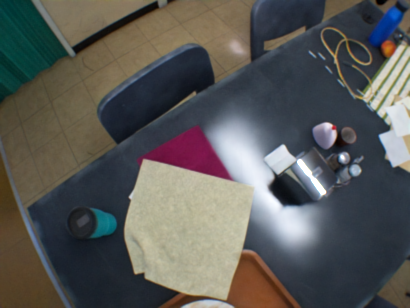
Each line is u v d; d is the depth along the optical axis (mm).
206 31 1868
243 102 825
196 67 877
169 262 663
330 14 1937
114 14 1770
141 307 621
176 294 634
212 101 829
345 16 967
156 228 697
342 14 971
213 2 1985
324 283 625
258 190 728
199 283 622
